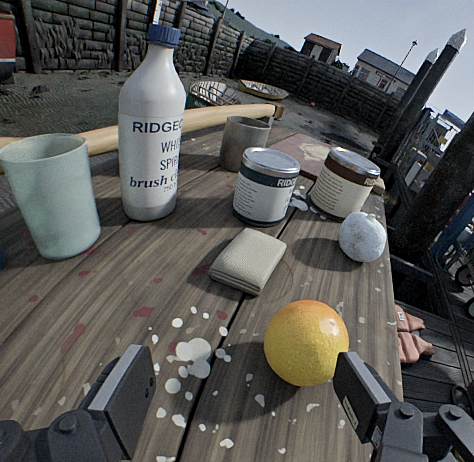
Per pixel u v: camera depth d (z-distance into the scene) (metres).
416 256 2.505
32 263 0.104
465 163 1.795
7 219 0.091
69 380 0.094
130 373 0.050
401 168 5.972
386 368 0.278
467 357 1.759
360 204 0.455
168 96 0.144
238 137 0.358
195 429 0.139
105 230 0.182
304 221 0.404
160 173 0.198
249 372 0.195
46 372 0.082
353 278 0.363
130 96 0.117
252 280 0.239
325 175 0.403
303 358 0.166
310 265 0.334
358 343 0.283
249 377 0.192
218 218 0.301
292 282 0.295
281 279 0.289
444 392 1.399
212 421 0.151
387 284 0.397
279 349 0.166
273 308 0.255
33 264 0.104
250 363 0.201
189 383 0.158
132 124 0.136
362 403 0.084
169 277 0.205
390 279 0.412
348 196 0.421
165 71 0.127
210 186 0.340
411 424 0.069
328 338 0.175
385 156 6.161
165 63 0.123
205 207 0.301
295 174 0.308
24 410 0.058
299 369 0.168
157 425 0.124
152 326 0.166
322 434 0.191
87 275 0.145
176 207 0.269
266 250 0.276
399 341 1.386
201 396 0.158
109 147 0.178
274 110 0.703
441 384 1.433
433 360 1.549
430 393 1.341
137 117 0.134
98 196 0.196
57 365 0.092
